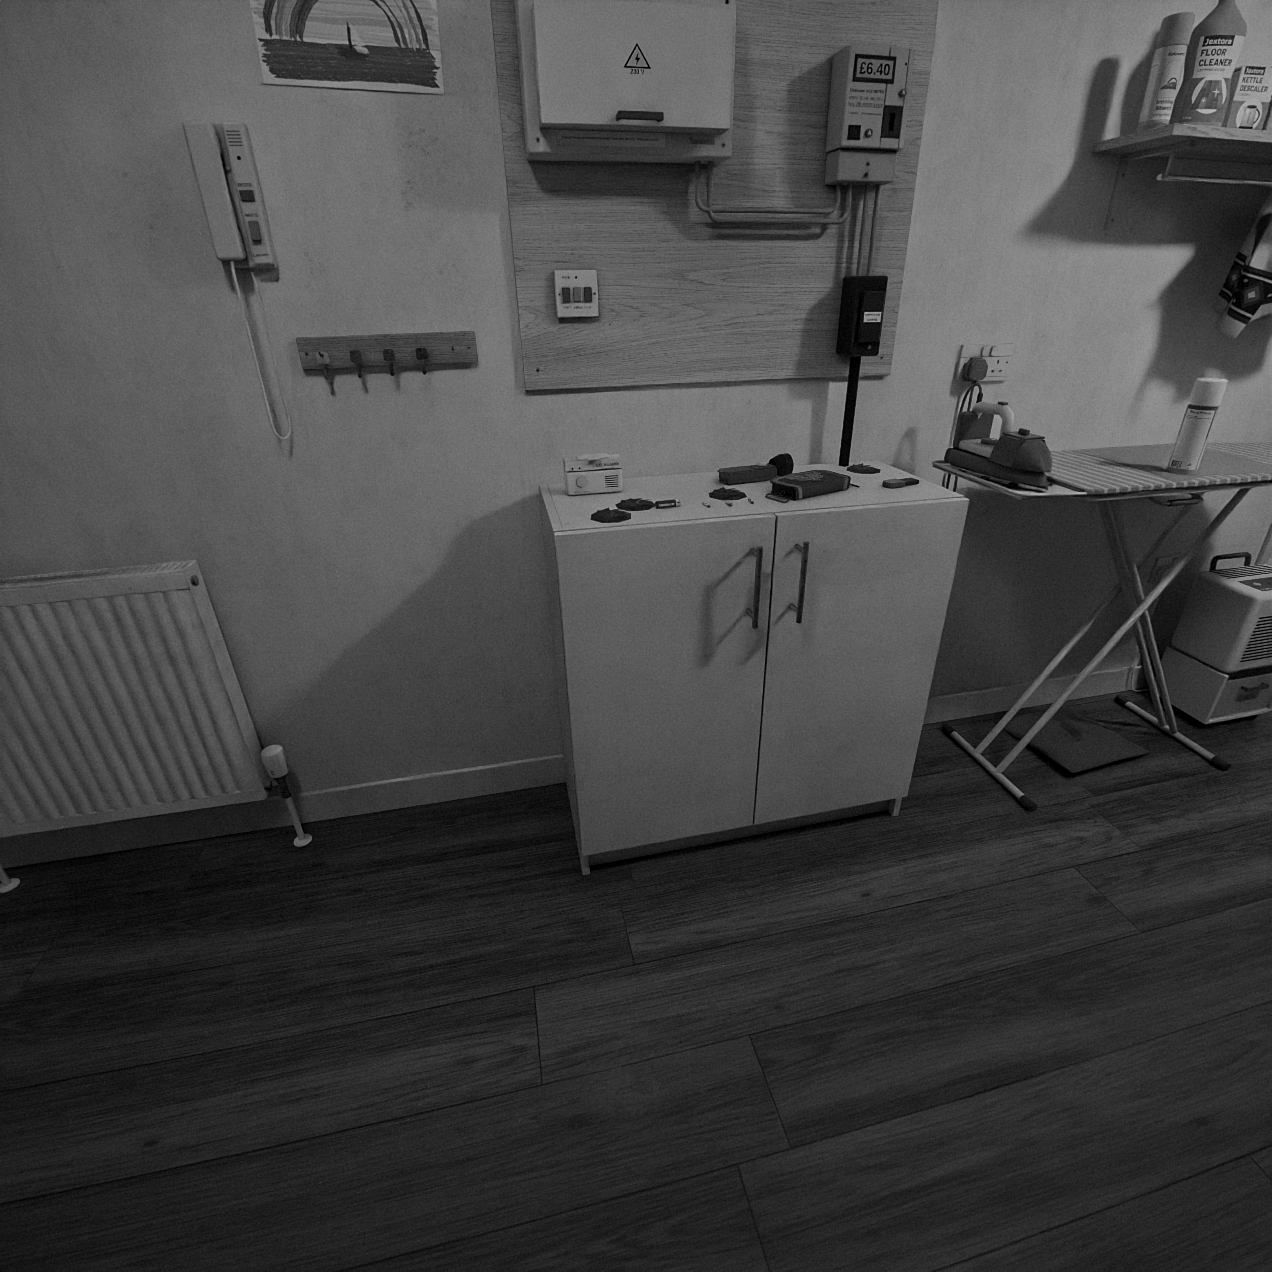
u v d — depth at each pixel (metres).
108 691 1.376
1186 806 1.716
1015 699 2.116
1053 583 1.954
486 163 1.200
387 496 1.421
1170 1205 0.954
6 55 0.993
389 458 1.388
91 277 1.141
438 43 1.107
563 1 1.023
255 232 1.136
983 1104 1.090
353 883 1.541
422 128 1.156
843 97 1.215
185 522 1.352
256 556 1.414
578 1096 1.117
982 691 2.068
